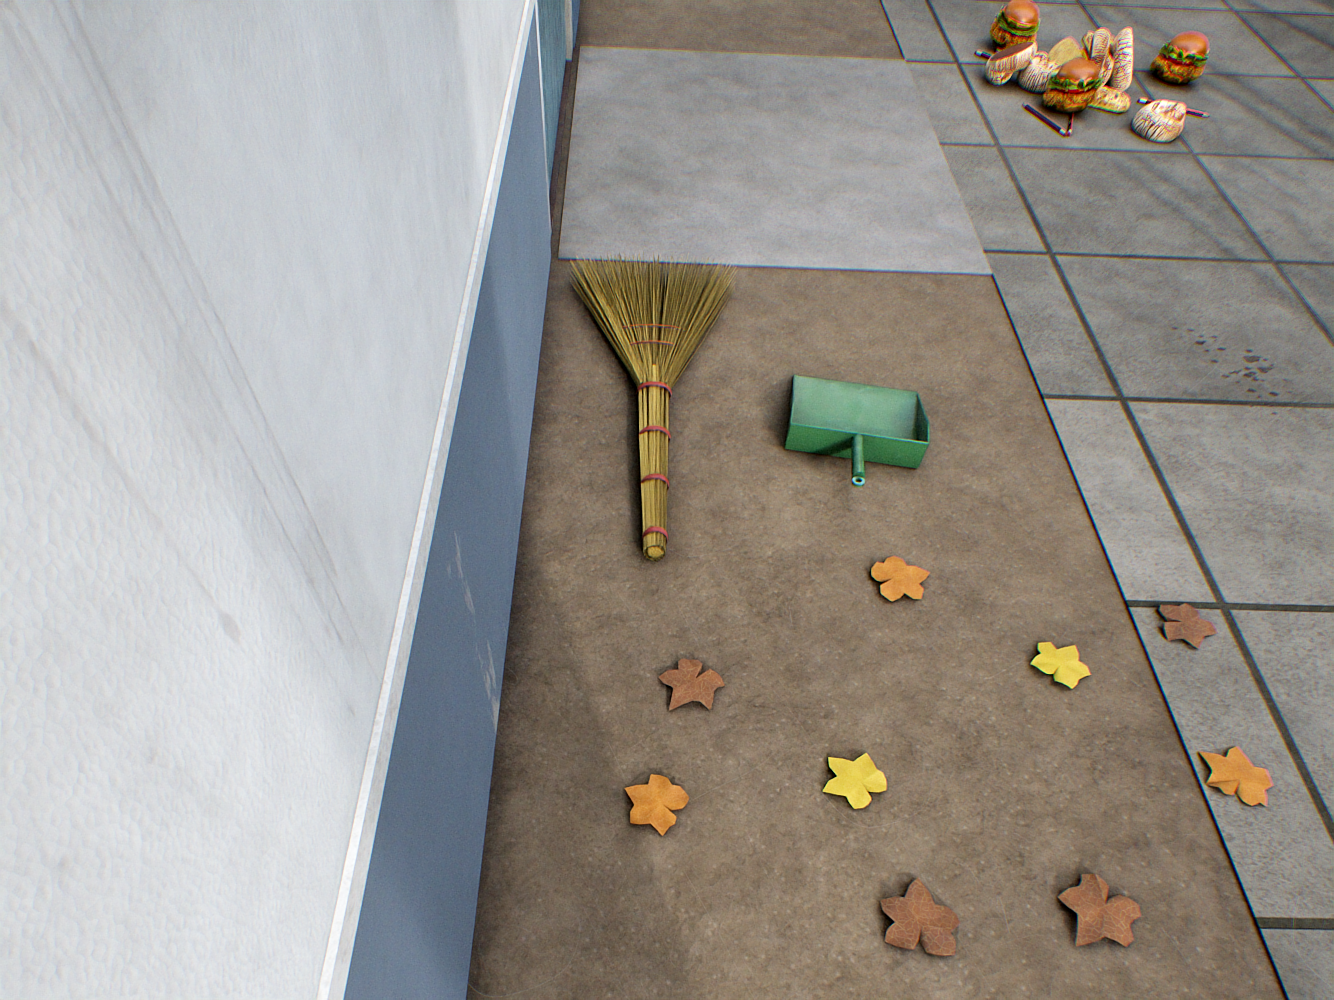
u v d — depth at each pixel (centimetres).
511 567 106.5
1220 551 116.1
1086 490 122.0
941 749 97.5
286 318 35.3
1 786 19.5
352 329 43.8
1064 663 103.6
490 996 80.6
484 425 83.4
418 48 56.1
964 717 100.1
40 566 20.7
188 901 28.2
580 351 137.0
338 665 42.8
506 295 96.7
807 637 105.9
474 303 76.0
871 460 123.6
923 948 84.6
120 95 23.5
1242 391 136.2
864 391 132.4
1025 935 85.6
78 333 21.9
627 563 111.8
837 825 91.7
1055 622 108.6
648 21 213.7
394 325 51.7
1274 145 185.7
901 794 94.1
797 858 89.5
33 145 20.1
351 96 42.8
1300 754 98.3
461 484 72.2
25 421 20.0
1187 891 88.8
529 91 114.2
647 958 83.1
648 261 151.7
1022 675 103.8
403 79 52.5
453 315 69.3
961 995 82.1
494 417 89.8
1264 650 106.7
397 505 53.4
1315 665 105.6
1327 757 98.2
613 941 83.9
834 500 119.7
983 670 104.0
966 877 88.9
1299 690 103.4
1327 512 121.2
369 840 47.1
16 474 19.8
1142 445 128.0
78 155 21.7
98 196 22.6
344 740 44.0
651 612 107.3
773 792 93.7
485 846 89.0
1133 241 161.1
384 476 50.3
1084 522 118.9
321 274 39.2
